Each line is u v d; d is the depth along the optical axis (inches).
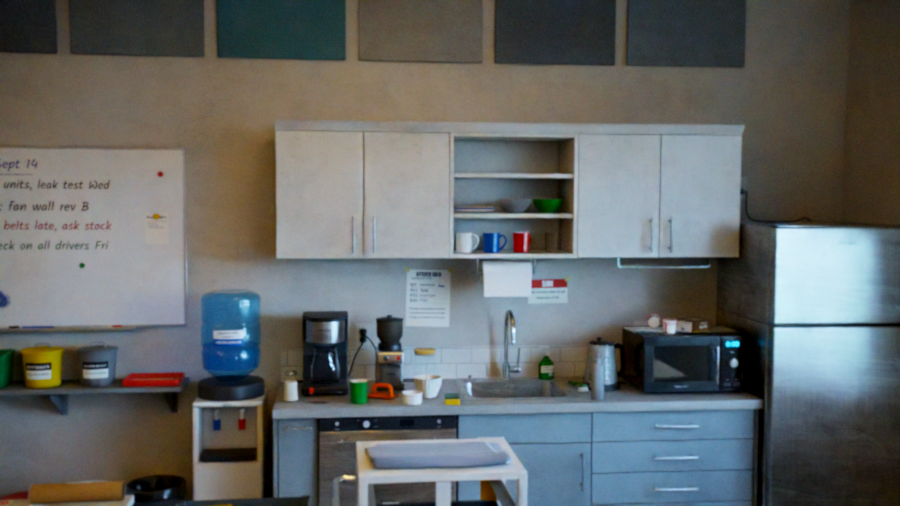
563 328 194.31
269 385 188.38
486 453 112.26
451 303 191.45
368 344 189.88
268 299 187.37
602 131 179.34
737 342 178.45
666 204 181.69
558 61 189.86
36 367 175.41
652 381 177.13
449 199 177.07
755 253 178.04
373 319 189.89
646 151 180.65
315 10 184.05
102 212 182.48
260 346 187.74
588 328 194.89
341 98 186.66
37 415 183.84
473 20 187.52
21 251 181.29
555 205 181.84
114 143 182.44
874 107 188.02
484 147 189.07
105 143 182.26
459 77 188.97
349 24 186.00
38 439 184.12
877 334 173.29
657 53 191.99
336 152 174.23
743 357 178.82
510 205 181.14
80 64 180.93
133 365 185.26
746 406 173.77
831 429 173.39
